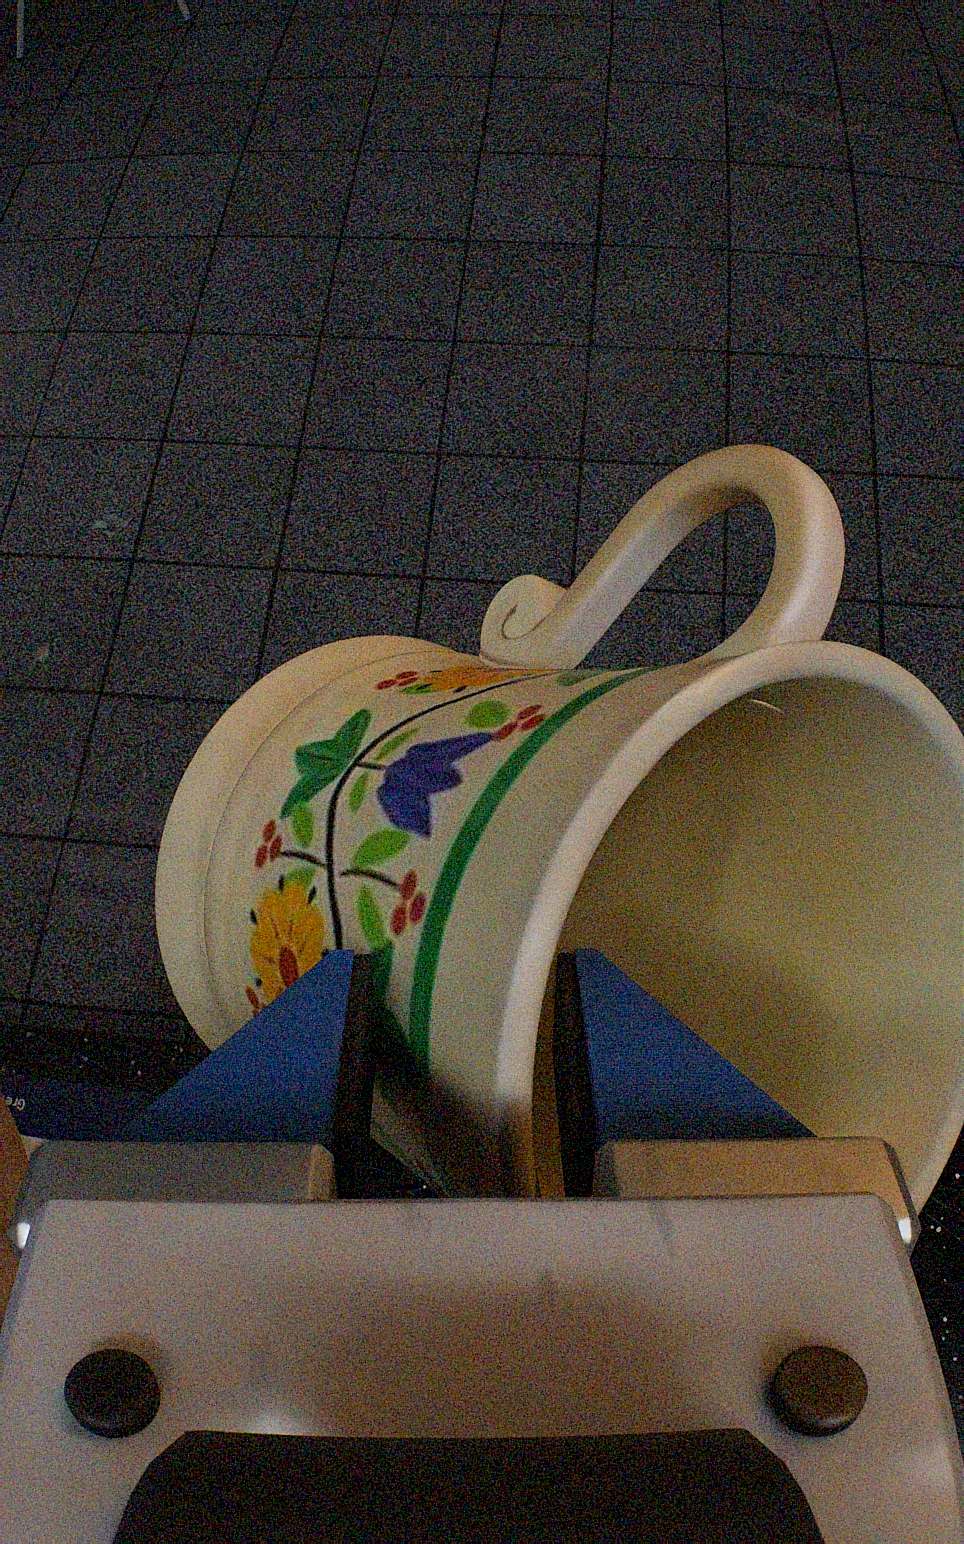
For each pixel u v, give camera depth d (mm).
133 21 2123
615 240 1791
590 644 190
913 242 1766
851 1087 171
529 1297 76
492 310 1746
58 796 1469
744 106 1906
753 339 1701
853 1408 67
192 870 187
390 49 2010
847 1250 79
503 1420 68
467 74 1968
